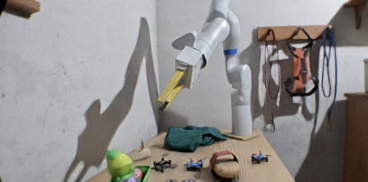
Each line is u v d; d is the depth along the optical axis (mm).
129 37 815
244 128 891
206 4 1096
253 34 1082
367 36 1022
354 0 928
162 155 702
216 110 1124
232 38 846
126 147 766
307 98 1074
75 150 495
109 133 658
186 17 1110
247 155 672
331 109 995
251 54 1089
